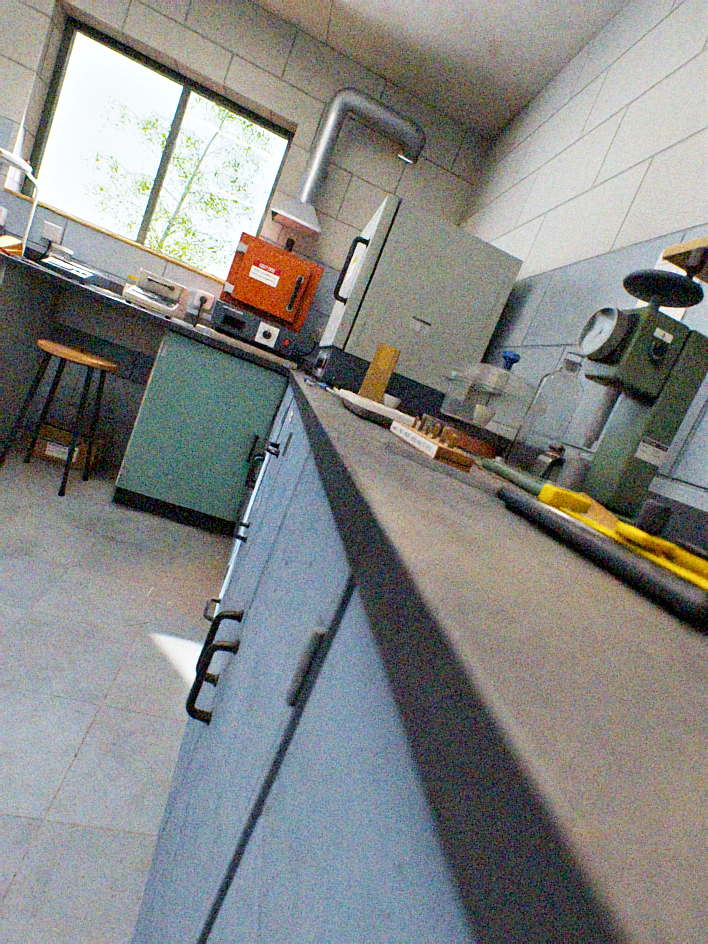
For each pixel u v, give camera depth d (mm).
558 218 1580
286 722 317
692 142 1080
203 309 2657
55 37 2343
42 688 1151
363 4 2114
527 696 107
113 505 2256
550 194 1704
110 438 2726
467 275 1543
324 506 446
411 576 157
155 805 988
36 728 1048
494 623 141
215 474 2280
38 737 1030
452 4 1932
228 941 282
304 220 2392
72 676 1219
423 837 144
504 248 1944
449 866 93
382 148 2628
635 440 708
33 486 2127
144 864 878
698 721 131
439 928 125
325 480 360
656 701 132
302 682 309
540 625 155
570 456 740
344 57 2498
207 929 342
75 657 1282
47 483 2209
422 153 2669
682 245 703
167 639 1495
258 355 2239
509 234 1945
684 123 1131
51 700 1129
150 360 2669
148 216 2634
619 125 1414
